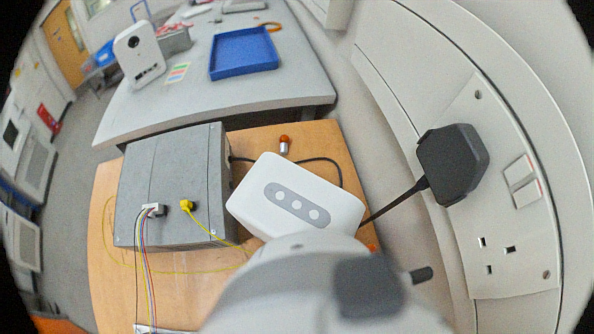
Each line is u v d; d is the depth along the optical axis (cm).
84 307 52.3
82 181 103.5
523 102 5.4
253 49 49.4
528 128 5.5
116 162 34.3
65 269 58.7
